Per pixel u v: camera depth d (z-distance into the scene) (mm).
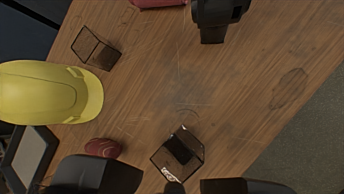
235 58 245
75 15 407
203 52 266
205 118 259
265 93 226
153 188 292
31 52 1054
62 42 424
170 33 293
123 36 338
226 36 252
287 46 218
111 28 354
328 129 819
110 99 345
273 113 221
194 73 271
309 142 847
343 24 196
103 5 367
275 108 221
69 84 301
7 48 934
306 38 210
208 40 244
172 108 284
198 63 269
